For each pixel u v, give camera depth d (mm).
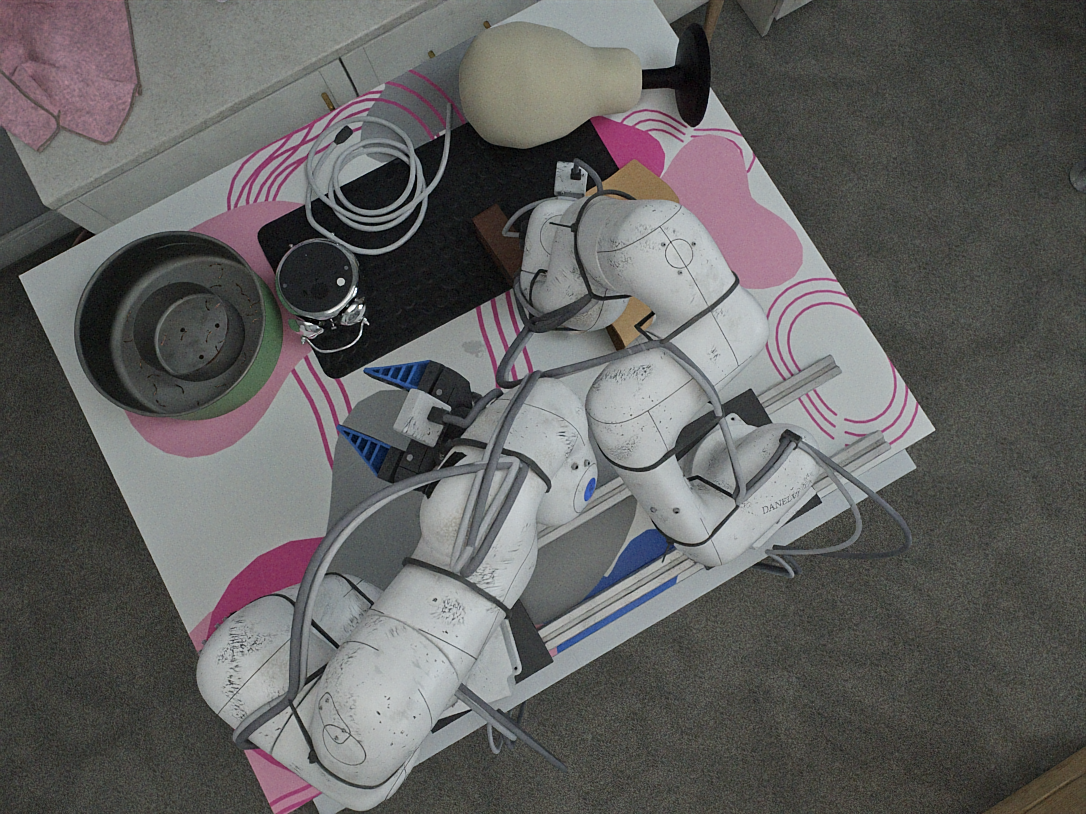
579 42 1007
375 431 1067
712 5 1815
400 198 1108
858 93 1978
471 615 505
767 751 1731
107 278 1038
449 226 1109
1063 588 1777
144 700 1768
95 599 1805
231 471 1062
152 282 1105
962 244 1910
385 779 492
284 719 513
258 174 1130
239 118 1211
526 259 799
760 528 738
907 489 1818
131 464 1065
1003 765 1719
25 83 1152
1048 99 1967
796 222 1106
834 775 1721
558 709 1752
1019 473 1820
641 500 677
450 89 1147
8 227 1839
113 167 1161
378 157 1131
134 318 1037
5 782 1744
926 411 1846
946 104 1969
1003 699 1741
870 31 2004
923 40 1998
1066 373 1856
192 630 1029
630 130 1132
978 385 1854
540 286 752
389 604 497
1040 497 1811
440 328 1089
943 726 1734
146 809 1731
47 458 1859
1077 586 1778
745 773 1724
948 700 1743
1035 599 1774
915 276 1899
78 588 1810
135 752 1750
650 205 585
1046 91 1971
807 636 1769
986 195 1929
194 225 1119
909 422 1059
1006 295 1888
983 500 1811
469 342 1085
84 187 1164
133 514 1054
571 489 603
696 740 1737
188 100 1175
